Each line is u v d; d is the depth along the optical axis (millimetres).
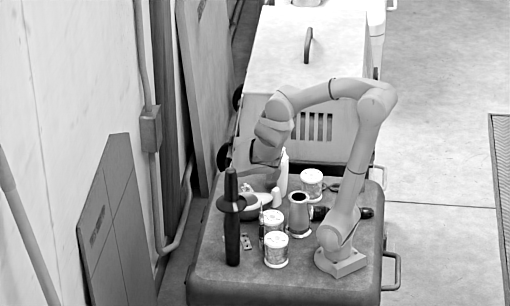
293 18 3288
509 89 4524
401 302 3452
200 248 2607
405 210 3846
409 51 4793
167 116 3325
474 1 5192
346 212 2460
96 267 2610
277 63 3063
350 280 2510
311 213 2675
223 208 2442
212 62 3966
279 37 3189
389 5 5161
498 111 4383
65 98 2345
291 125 2399
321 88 2324
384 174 3332
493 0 5200
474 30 4951
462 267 3591
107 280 2702
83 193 2541
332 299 2482
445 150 4155
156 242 3355
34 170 2161
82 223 2501
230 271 2537
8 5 1952
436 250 3664
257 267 2549
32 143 2138
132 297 2938
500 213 3822
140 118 3079
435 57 4748
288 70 3031
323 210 2680
